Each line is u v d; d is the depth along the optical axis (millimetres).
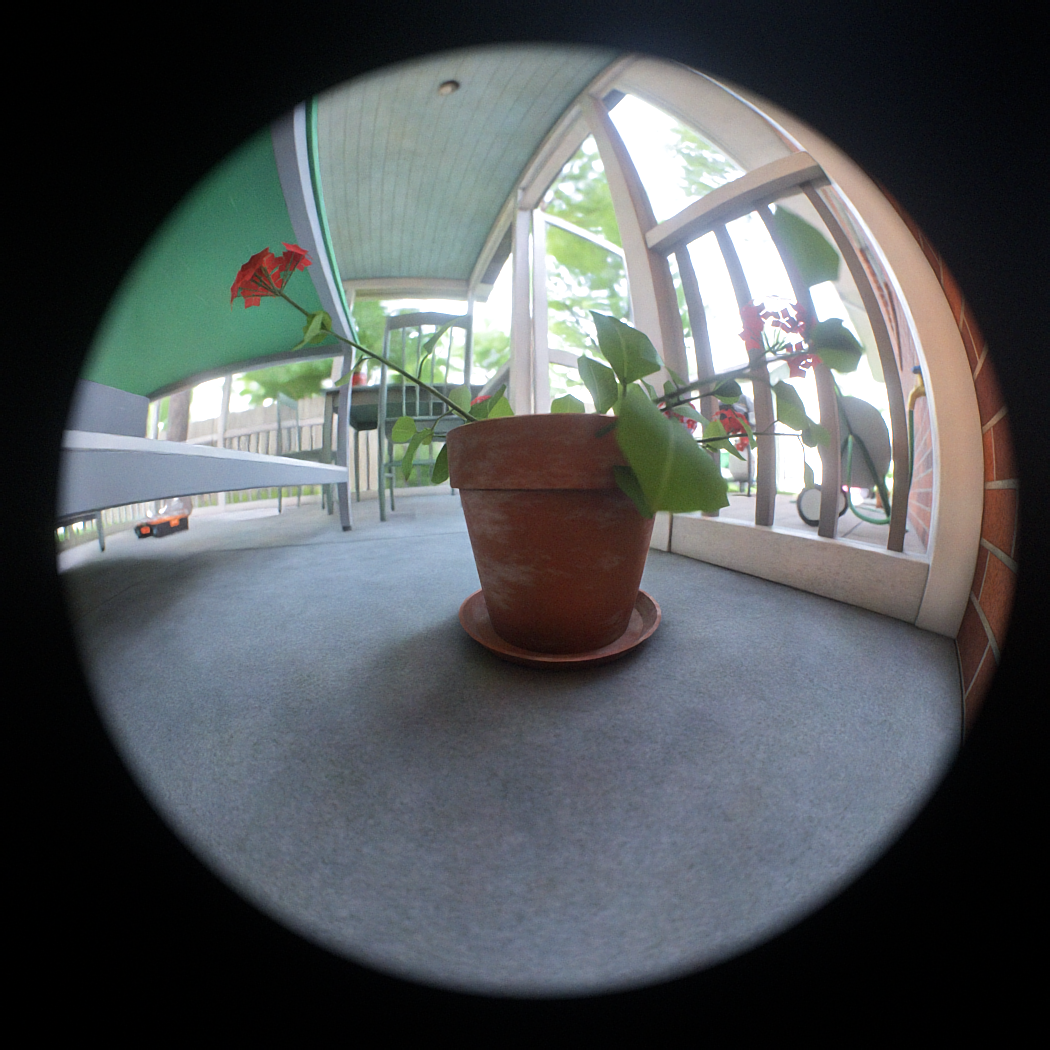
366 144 512
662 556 622
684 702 193
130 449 61
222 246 155
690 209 370
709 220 366
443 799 115
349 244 1567
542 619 264
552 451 212
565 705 207
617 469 215
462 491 282
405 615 360
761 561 436
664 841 80
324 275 413
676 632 307
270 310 481
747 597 371
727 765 121
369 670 235
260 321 506
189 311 251
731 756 127
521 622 274
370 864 57
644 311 604
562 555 242
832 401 298
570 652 274
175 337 291
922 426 425
